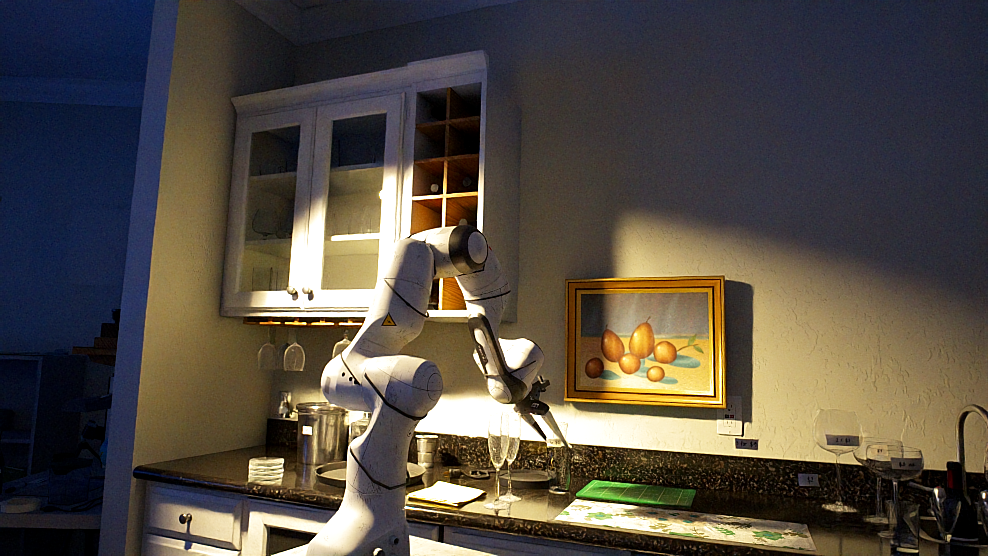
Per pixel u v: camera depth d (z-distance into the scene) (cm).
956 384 160.7
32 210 321.8
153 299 195.3
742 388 180.4
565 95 213.6
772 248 182.3
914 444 162.5
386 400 108.5
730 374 182.1
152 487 187.4
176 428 202.1
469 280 139.5
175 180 204.1
